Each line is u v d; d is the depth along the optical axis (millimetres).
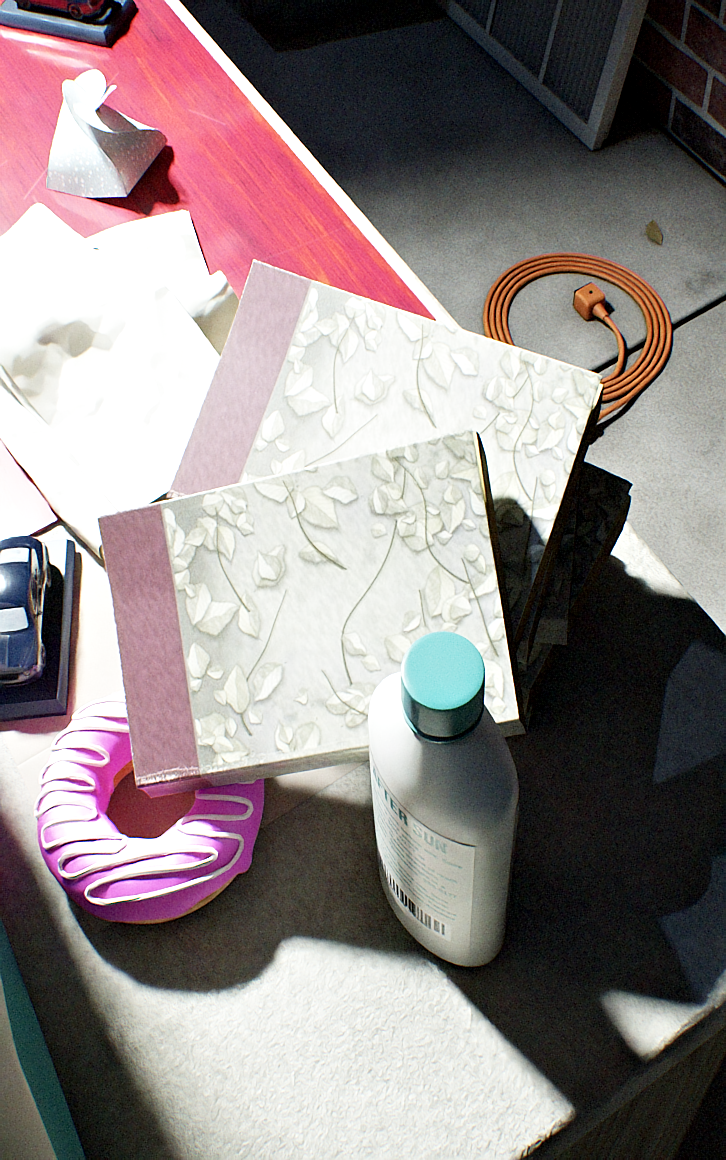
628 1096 541
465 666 432
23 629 623
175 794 601
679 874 570
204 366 706
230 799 558
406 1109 521
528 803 592
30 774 610
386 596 528
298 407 575
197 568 549
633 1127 728
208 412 584
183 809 597
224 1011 546
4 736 622
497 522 545
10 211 828
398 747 455
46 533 688
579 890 568
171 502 550
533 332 2019
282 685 538
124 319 718
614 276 2070
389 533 526
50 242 794
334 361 575
